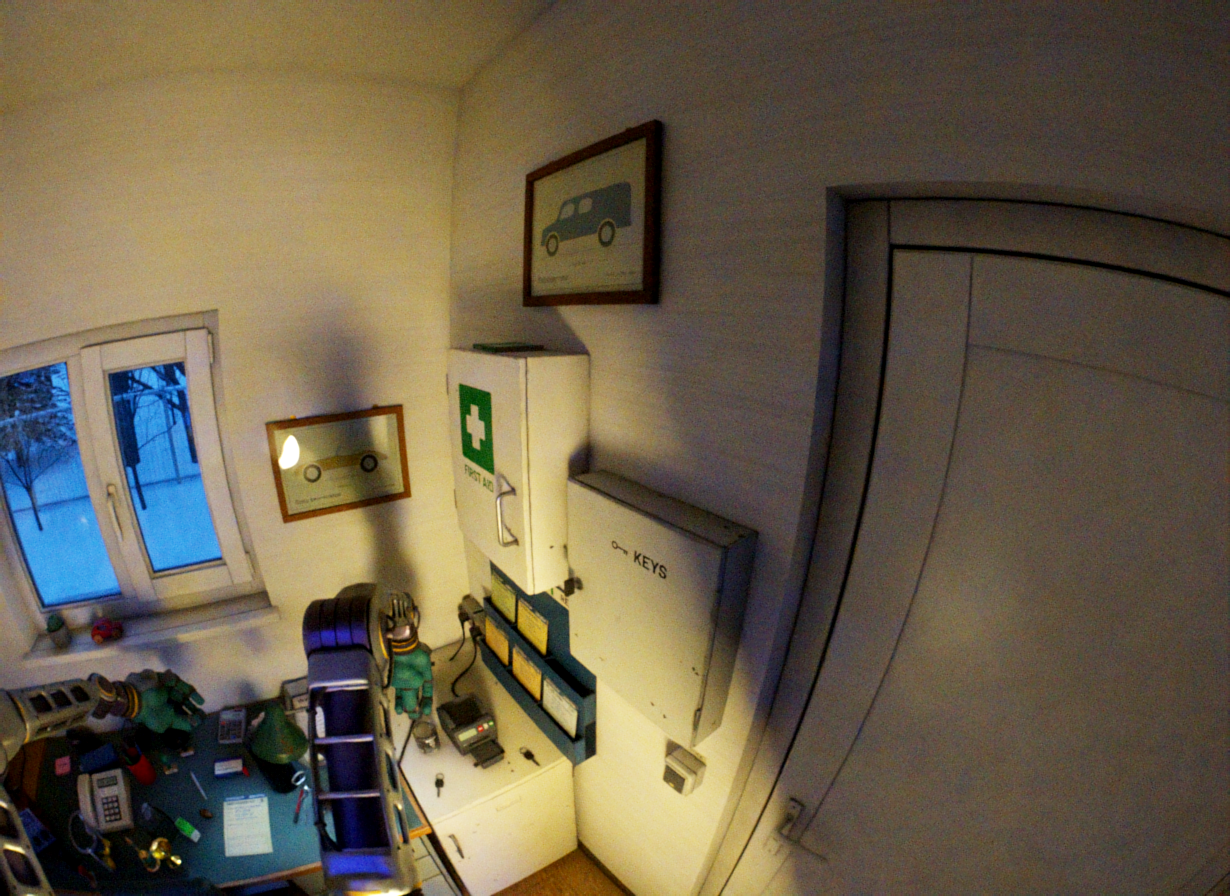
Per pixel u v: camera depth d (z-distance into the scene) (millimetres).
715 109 544
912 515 492
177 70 587
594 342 829
